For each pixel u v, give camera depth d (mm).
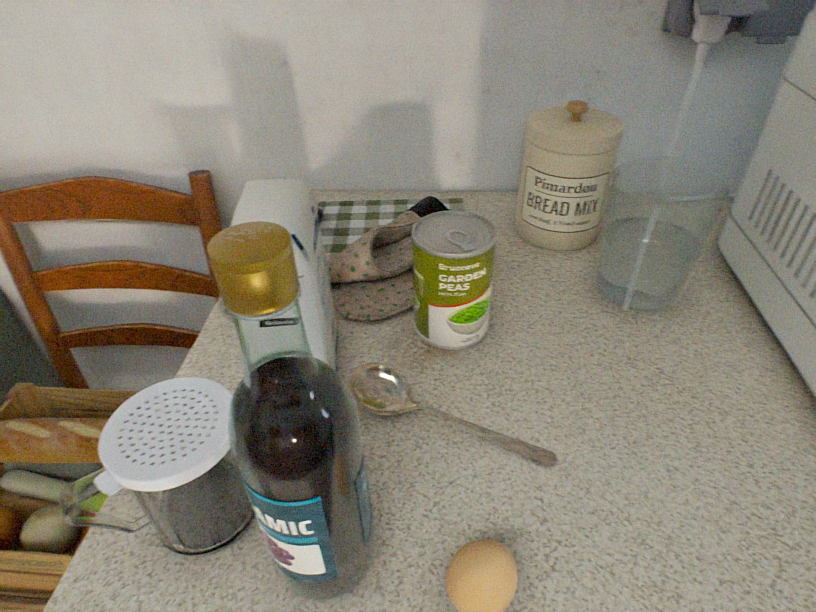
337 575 321
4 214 802
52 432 755
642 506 387
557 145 567
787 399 459
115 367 1084
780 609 332
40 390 888
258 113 727
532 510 387
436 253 450
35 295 869
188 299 951
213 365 509
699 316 545
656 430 438
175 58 690
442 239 471
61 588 353
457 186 771
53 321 906
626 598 339
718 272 602
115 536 380
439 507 390
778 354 501
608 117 599
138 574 359
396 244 622
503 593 306
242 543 373
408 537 373
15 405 875
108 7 658
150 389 354
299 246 386
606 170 588
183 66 696
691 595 339
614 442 430
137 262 845
